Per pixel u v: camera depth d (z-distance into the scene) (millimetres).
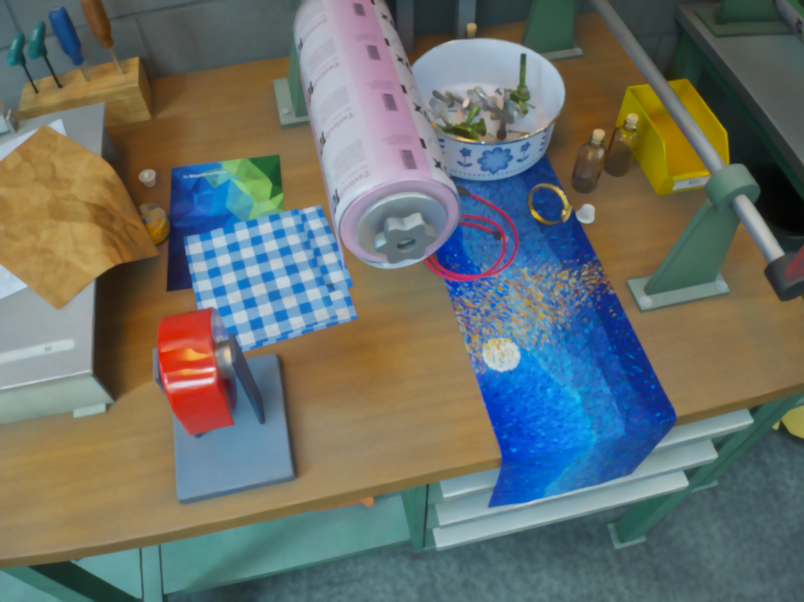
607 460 839
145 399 802
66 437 775
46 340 734
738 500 1587
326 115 739
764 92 1105
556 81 990
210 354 606
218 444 745
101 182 870
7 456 761
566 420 773
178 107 1101
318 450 761
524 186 984
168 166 1024
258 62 1164
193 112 1093
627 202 964
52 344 730
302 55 827
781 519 1552
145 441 771
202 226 953
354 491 737
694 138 757
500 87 1093
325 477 743
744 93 1120
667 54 1375
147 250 886
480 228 934
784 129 1052
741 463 1640
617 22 881
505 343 834
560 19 1099
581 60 1150
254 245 926
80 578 950
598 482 916
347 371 817
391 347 835
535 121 1059
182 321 625
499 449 758
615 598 1472
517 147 930
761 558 1502
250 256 915
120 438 774
